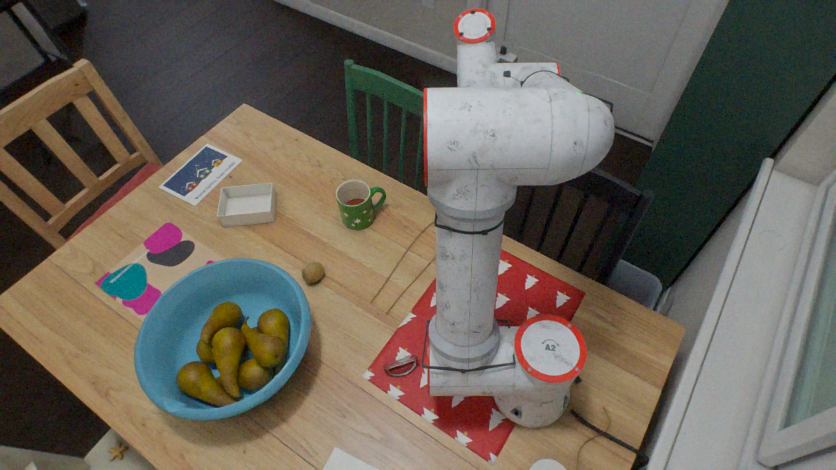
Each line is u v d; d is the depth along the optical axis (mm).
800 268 1051
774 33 1089
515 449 931
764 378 941
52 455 1109
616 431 947
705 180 1444
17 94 2662
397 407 977
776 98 1180
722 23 1133
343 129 2485
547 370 799
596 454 925
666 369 1014
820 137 1133
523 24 2367
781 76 1141
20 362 1819
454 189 595
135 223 1237
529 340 828
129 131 1565
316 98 2619
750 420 908
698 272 1503
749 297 1048
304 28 2974
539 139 553
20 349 1847
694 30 1952
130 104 2608
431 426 956
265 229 1222
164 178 1319
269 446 939
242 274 1034
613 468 911
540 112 554
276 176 1321
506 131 552
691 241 1634
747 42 1131
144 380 875
